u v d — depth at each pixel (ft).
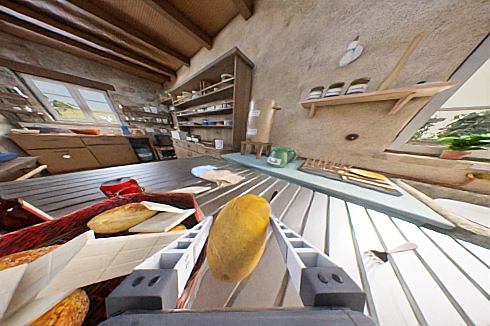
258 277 0.540
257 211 0.404
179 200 0.962
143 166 1.925
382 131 2.128
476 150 1.731
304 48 2.446
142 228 0.624
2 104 4.755
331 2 1.976
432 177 1.922
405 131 2.103
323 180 1.750
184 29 3.398
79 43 4.562
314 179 1.766
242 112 3.774
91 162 6.182
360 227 0.896
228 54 2.763
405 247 0.737
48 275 0.384
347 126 2.421
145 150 8.044
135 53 5.017
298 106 2.911
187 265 0.231
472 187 1.716
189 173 1.757
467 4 1.343
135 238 0.432
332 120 2.544
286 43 2.635
